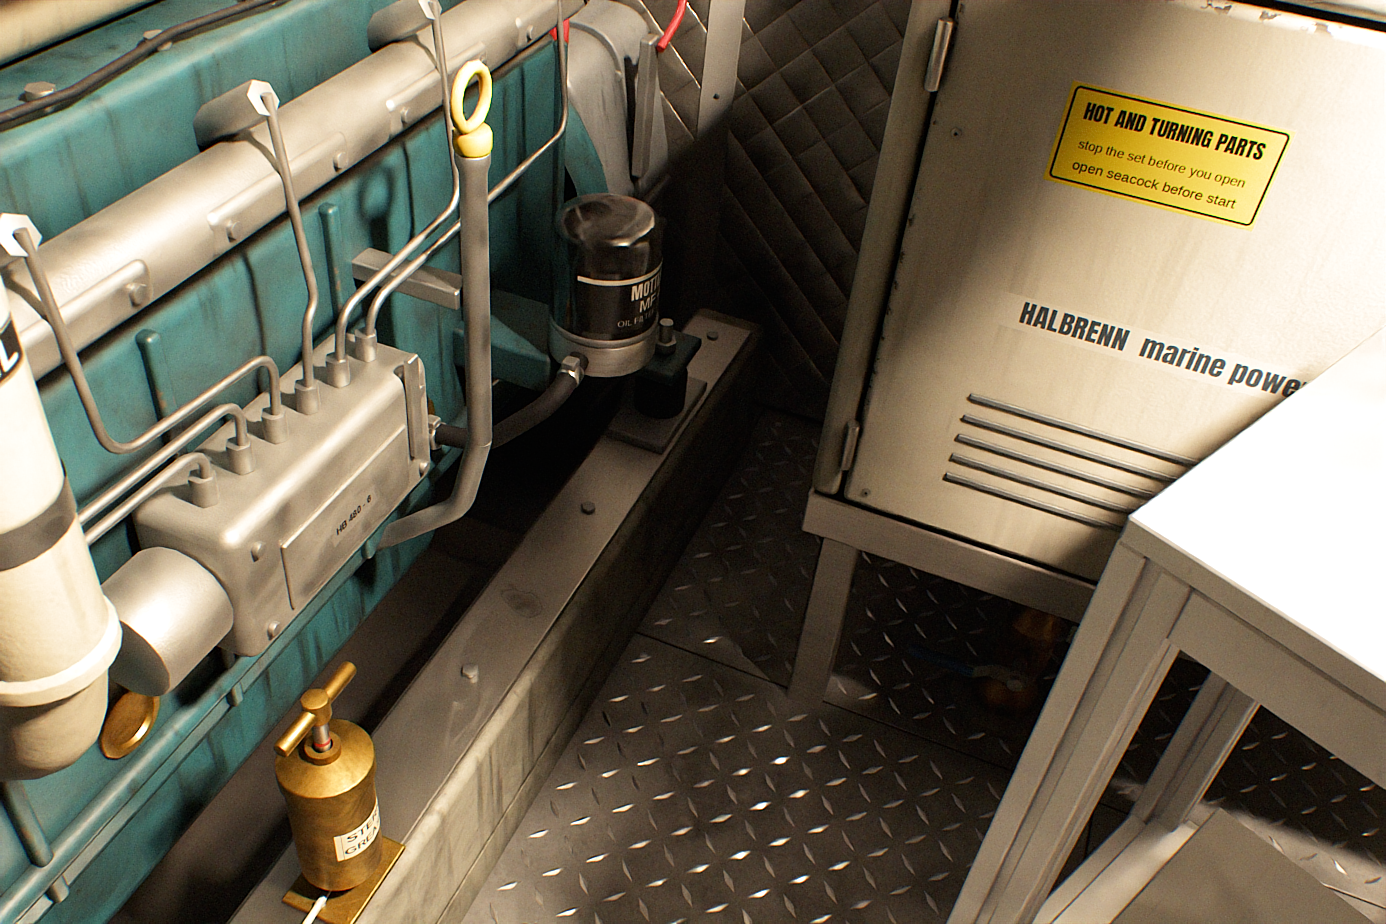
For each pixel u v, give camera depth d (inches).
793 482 65.37
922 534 44.52
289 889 36.06
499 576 46.92
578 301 38.15
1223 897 36.83
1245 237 33.80
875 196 37.47
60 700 21.07
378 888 36.45
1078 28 32.27
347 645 53.39
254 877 44.64
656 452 53.43
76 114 24.00
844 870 47.64
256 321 30.80
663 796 49.48
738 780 50.43
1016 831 28.35
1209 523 22.38
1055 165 34.63
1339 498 23.29
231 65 27.57
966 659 56.71
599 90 51.72
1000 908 29.87
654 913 45.54
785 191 61.72
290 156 27.67
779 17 56.55
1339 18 41.38
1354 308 33.80
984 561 44.15
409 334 38.57
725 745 51.74
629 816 48.66
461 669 43.26
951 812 50.15
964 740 53.06
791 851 48.08
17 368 17.42
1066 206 35.23
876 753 52.11
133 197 24.90
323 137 28.60
